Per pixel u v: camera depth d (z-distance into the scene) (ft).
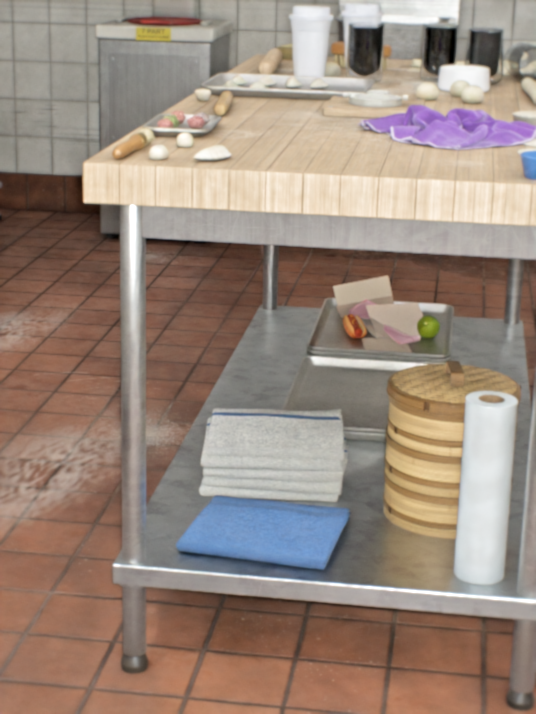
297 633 8.349
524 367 11.159
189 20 17.927
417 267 16.976
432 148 7.592
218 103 8.539
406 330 11.686
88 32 18.802
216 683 7.791
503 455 7.334
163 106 17.411
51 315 14.643
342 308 11.876
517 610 7.404
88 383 12.600
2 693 7.642
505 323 12.342
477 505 7.413
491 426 7.272
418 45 17.107
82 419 11.719
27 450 11.030
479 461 7.344
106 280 16.052
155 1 18.173
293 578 7.557
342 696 7.693
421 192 6.745
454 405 7.840
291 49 11.776
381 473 8.993
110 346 13.667
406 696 7.708
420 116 7.926
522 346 11.699
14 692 7.654
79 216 19.288
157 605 8.642
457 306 15.342
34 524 9.723
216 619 8.490
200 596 8.767
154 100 17.405
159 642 8.209
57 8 18.768
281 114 8.703
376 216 6.810
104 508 10.008
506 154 7.461
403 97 8.816
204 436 9.546
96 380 12.684
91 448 11.102
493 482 7.364
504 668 8.018
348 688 7.773
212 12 18.496
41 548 9.365
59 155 19.344
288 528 7.993
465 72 9.893
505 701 7.683
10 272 16.297
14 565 9.117
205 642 8.222
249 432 8.702
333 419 8.973
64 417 11.755
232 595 8.790
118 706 7.545
